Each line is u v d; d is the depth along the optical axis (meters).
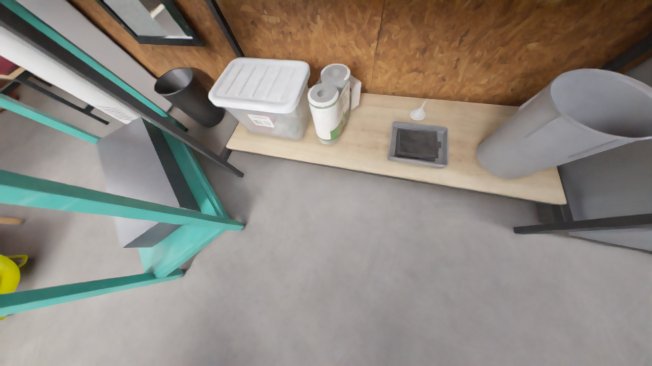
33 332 0.740
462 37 0.561
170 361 0.653
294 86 0.578
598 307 0.593
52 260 0.862
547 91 0.410
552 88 0.459
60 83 0.863
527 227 0.657
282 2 0.587
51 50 0.327
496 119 0.697
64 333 0.727
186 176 0.801
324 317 0.659
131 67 0.975
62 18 0.740
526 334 0.584
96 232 0.899
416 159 0.660
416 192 0.814
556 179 0.582
